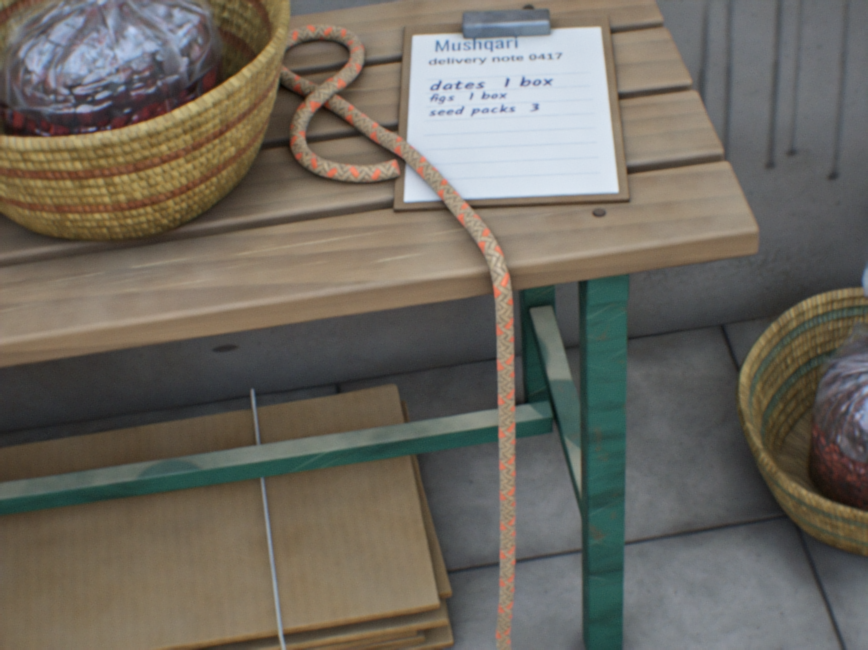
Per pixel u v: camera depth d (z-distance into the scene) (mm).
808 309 1604
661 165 1219
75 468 1549
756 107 1583
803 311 1601
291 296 1131
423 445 1461
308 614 1406
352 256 1156
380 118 1275
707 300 1723
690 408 1659
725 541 1531
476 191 1192
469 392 1697
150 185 1118
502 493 1252
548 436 1644
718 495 1572
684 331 1742
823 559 1506
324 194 1210
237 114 1129
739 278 1711
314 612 1408
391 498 1498
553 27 1347
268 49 1131
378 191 1208
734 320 1745
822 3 1521
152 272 1158
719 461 1604
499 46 1329
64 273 1164
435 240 1163
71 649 1392
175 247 1177
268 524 1481
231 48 1282
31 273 1166
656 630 1462
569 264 1146
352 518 1483
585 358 1228
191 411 1703
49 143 1076
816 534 1484
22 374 1653
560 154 1218
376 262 1150
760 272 1710
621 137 1231
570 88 1280
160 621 1410
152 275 1155
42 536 1489
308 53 1350
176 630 1402
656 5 1373
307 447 1453
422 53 1329
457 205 1164
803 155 1626
